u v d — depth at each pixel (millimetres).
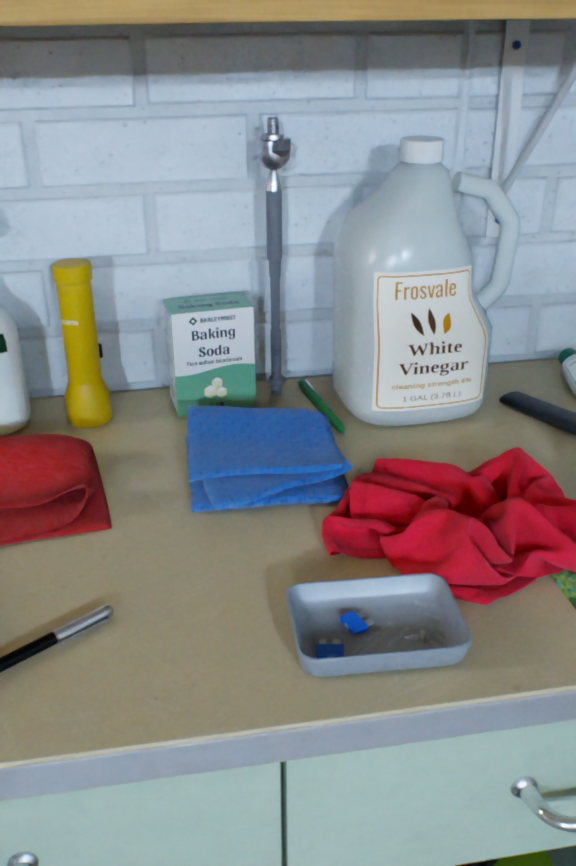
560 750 627
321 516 756
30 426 918
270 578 676
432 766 611
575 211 1000
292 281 980
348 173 936
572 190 987
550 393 983
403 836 641
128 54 845
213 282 965
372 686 570
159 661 593
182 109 881
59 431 907
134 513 763
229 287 971
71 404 902
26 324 950
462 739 604
